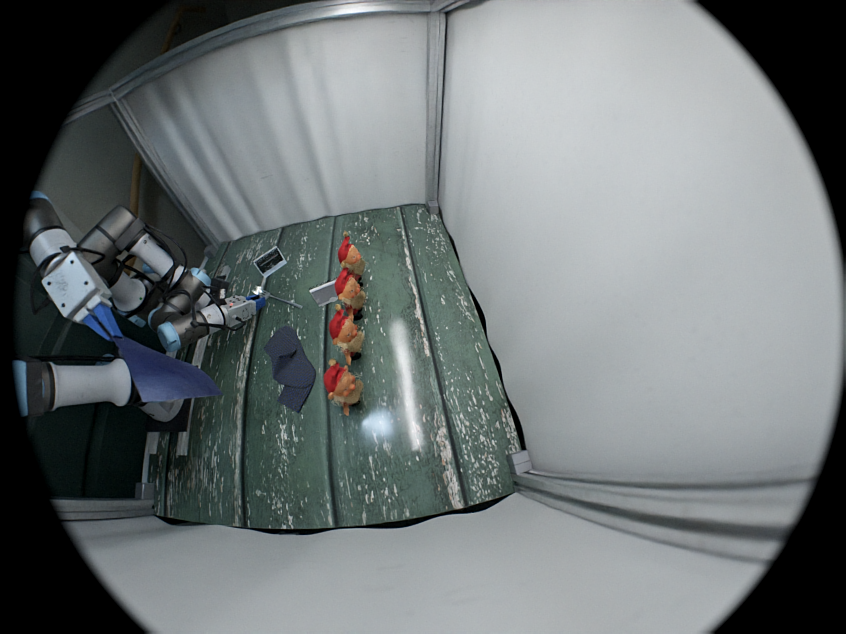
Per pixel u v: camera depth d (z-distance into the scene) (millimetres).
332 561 220
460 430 462
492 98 304
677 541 86
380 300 626
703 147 81
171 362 263
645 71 93
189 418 425
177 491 336
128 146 502
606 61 113
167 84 280
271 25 266
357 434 452
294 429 448
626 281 178
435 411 482
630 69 101
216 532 279
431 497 393
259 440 428
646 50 82
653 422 160
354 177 726
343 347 453
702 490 91
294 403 472
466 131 454
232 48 292
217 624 74
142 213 653
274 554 240
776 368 63
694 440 117
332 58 399
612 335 209
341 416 469
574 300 257
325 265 694
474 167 449
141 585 82
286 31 306
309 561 213
